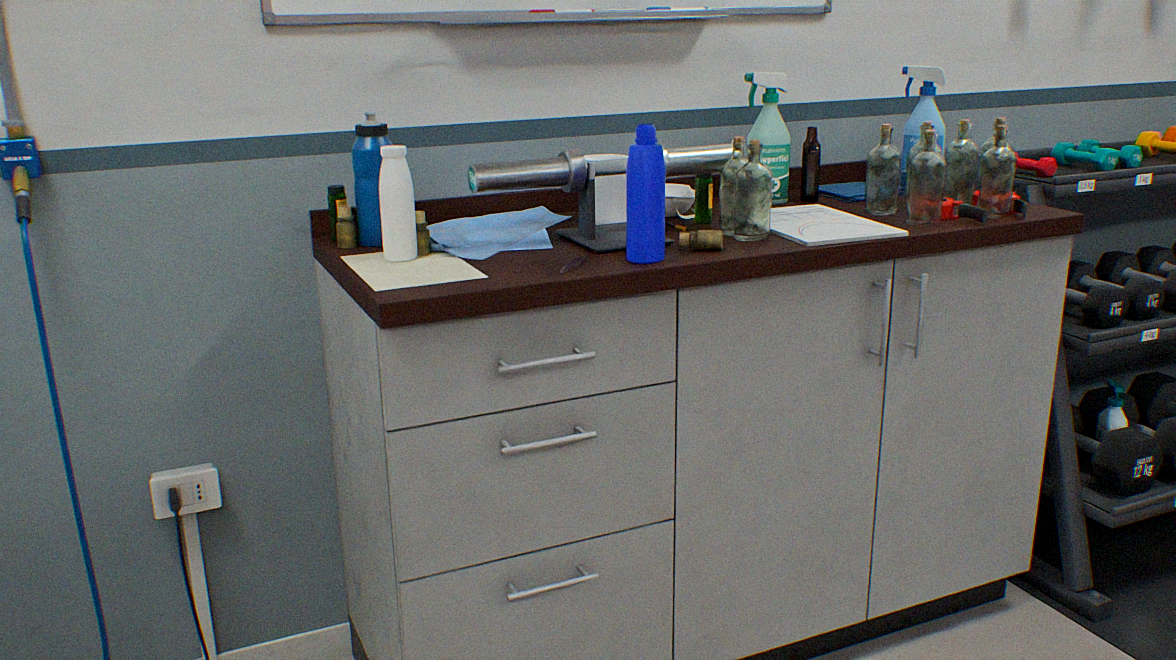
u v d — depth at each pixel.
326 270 1.856
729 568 1.937
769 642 2.032
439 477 1.637
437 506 1.649
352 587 2.089
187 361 1.919
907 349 1.974
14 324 1.782
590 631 1.842
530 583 1.762
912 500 2.090
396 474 1.605
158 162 1.808
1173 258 2.644
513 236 1.913
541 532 1.744
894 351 1.962
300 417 2.037
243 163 1.866
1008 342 2.082
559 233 1.908
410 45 1.932
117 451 1.910
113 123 1.762
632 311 1.701
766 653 2.120
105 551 1.950
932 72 2.229
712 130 2.245
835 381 1.921
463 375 1.607
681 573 1.893
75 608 1.955
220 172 1.854
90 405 1.869
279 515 2.074
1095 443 2.419
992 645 2.210
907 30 2.386
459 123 2.011
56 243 1.775
